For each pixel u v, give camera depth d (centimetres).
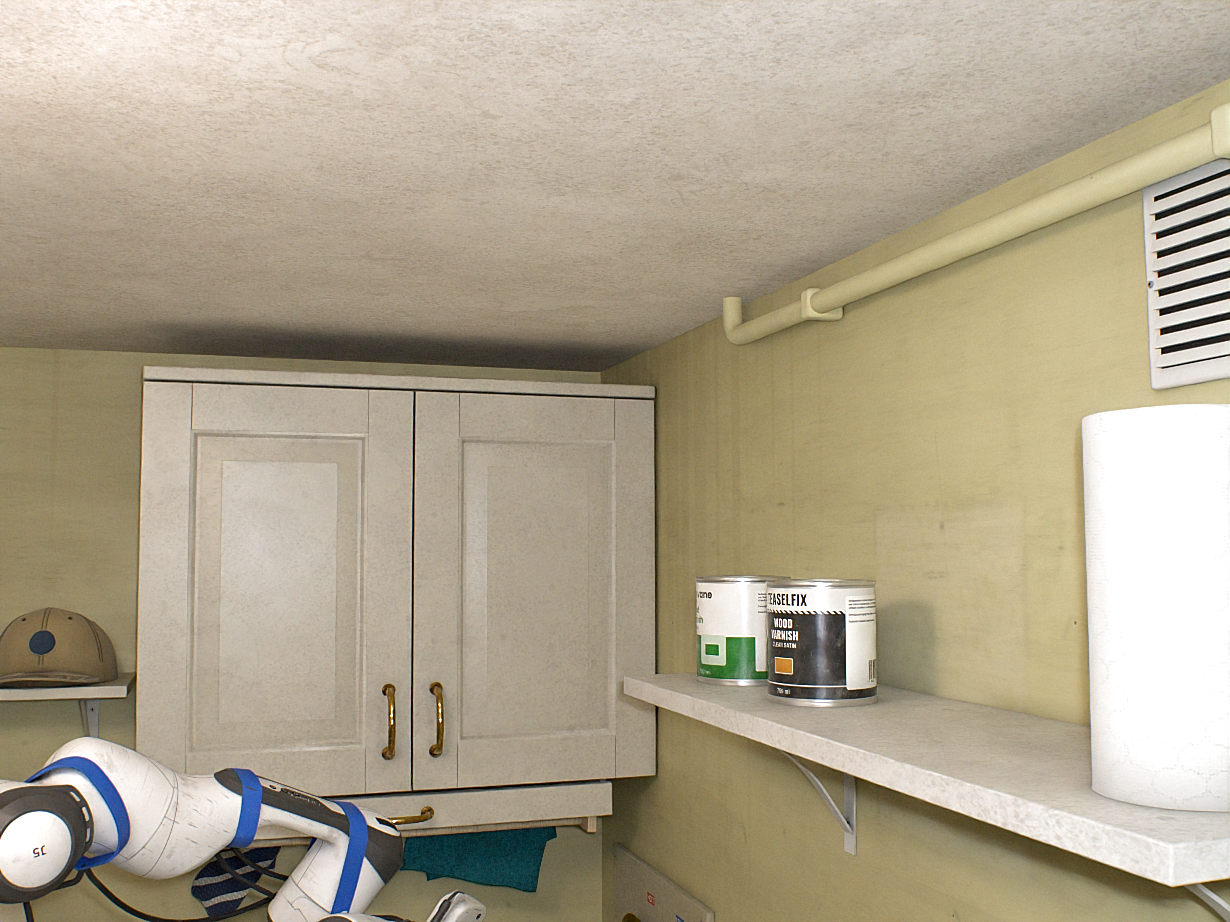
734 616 128.8
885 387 129.4
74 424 198.4
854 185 110.7
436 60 81.8
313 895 132.6
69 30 75.9
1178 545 66.3
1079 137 97.1
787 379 152.2
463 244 132.0
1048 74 84.1
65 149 98.9
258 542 176.2
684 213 120.1
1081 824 64.2
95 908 194.0
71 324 176.7
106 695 177.9
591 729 191.1
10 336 186.1
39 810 105.1
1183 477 66.4
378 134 96.5
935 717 103.1
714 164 104.6
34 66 81.5
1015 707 106.7
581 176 107.9
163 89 86.3
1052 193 96.4
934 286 120.6
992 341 111.2
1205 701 65.2
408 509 183.5
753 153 101.7
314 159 102.6
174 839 119.4
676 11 74.4
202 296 158.0
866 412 133.2
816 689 110.8
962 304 115.9
